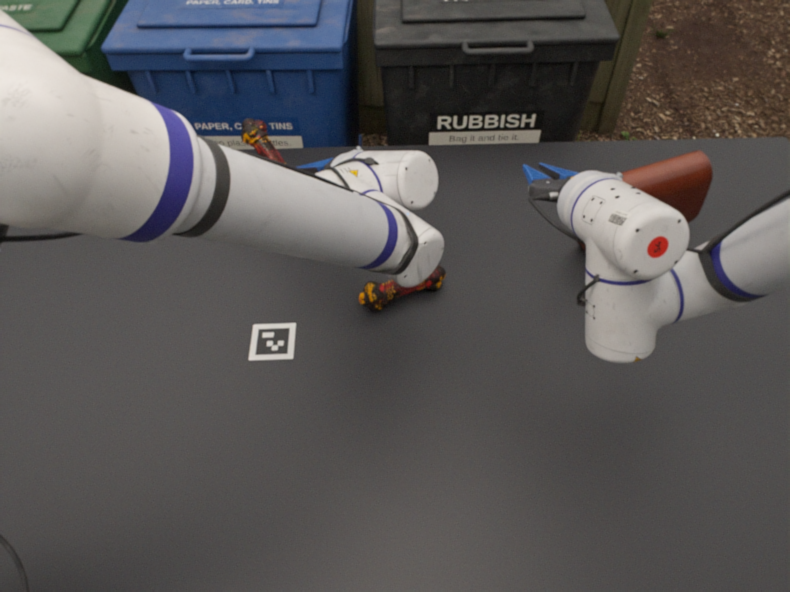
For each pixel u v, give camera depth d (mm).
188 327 1289
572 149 1612
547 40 1502
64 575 992
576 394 1170
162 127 548
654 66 3237
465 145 1633
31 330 1294
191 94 1653
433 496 1056
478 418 1144
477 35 1513
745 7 3587
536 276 1351
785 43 3347
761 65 3221
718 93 3087
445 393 1178
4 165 451
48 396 1195
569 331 1259
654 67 3231
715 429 1119
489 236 1428
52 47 1527
